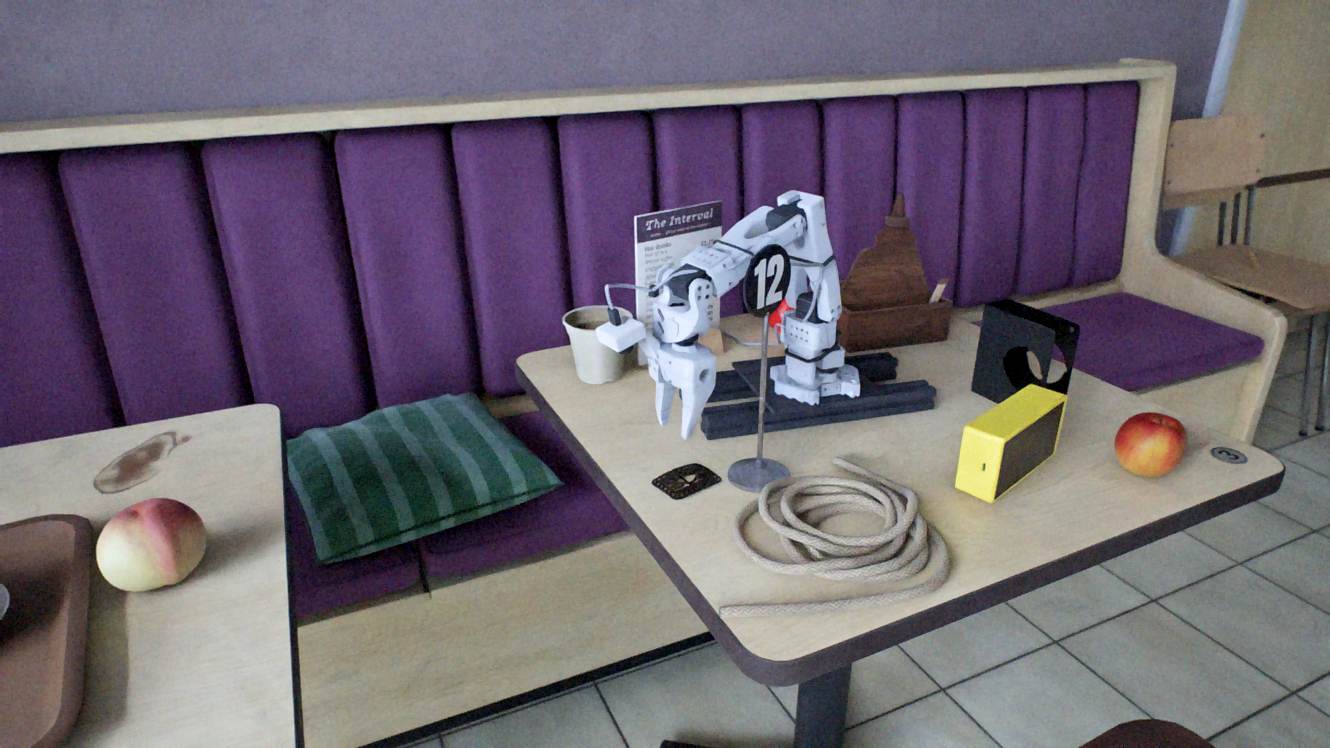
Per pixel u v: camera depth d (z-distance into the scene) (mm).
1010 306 1060
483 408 1502
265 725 597
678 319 822
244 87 1453
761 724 1522
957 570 753
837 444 967
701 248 840
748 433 985
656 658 1671
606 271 1708
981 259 2107
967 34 2057
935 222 2031
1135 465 881
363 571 1236
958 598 719
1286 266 2323
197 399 1442
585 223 1655
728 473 901
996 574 748
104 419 1394
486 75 1616
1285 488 2228
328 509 1218
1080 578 1893
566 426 1014
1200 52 2430
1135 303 2249
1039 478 895
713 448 961
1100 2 2198
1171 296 2257
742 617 699
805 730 1265
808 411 994
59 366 1340
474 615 1370
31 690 622
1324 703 1548
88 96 1363
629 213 1685
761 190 1800
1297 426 2548
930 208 2013
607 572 1455
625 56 1717
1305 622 1750
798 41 1870
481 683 1429
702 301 806
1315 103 2764
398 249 1523
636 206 1685
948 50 2050
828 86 1749
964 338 1263
